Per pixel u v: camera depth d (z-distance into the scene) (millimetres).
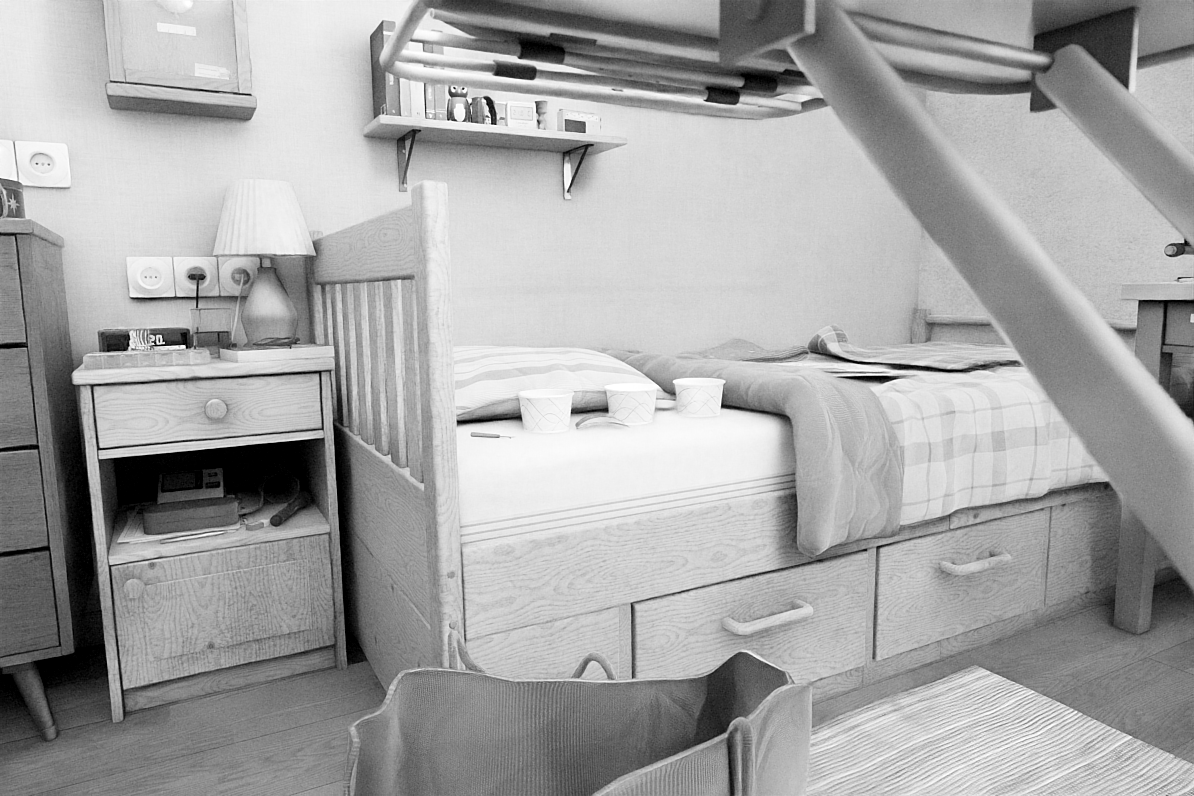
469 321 2028
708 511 1257
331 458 1518
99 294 1641
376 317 1299
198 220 1712
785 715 570
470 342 2036
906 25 264
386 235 1176
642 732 690
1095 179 2250
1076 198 2301
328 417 1507
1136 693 1446
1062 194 2335
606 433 1235
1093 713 1381
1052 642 1655
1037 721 1346
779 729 566
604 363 1458
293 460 1841
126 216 1649
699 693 706
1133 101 285
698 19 305
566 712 657
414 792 604
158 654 1409
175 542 1432
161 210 1677
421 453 1132
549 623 1144
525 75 432
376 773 564
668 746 705
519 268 2077
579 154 2123
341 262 1483
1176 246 1621
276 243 1576
